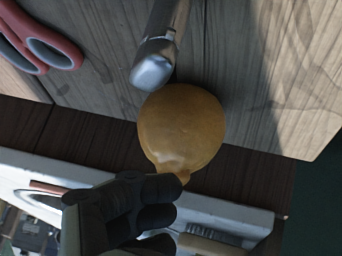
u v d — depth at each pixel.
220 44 0.257
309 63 0.251
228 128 0.373
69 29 0.287
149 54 0.178
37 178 0.527
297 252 1.596
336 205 1.662
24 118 0.548
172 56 0.180
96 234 0.133
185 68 0.295
